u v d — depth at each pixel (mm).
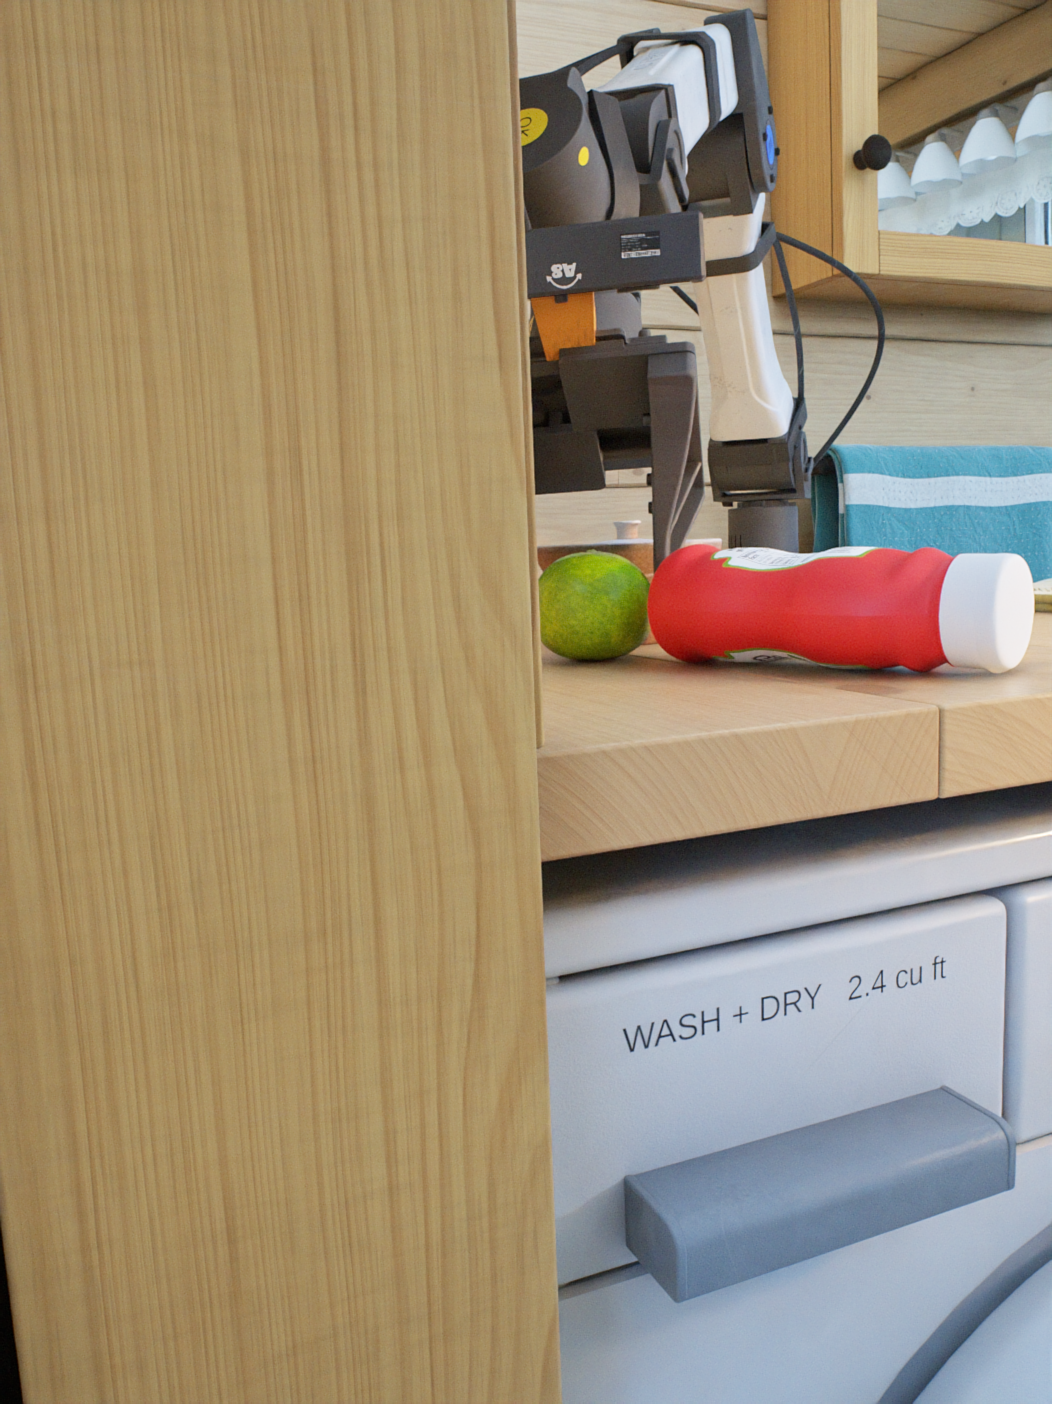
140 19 224
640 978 368
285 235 239
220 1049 253
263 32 233
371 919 263
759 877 385
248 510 242
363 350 248
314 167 240
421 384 254
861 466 1215
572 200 522
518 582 268
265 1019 256
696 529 1254
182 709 241
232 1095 255
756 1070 387
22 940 234
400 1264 275
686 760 338
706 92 726
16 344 222
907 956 408
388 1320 276
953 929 415
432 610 261
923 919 412
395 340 251
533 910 279
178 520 237
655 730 348
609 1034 363
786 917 387
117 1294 249
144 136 226
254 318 239
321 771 255
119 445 231
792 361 1278
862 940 400
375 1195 271
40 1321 243
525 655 271
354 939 262
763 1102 390
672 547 570
